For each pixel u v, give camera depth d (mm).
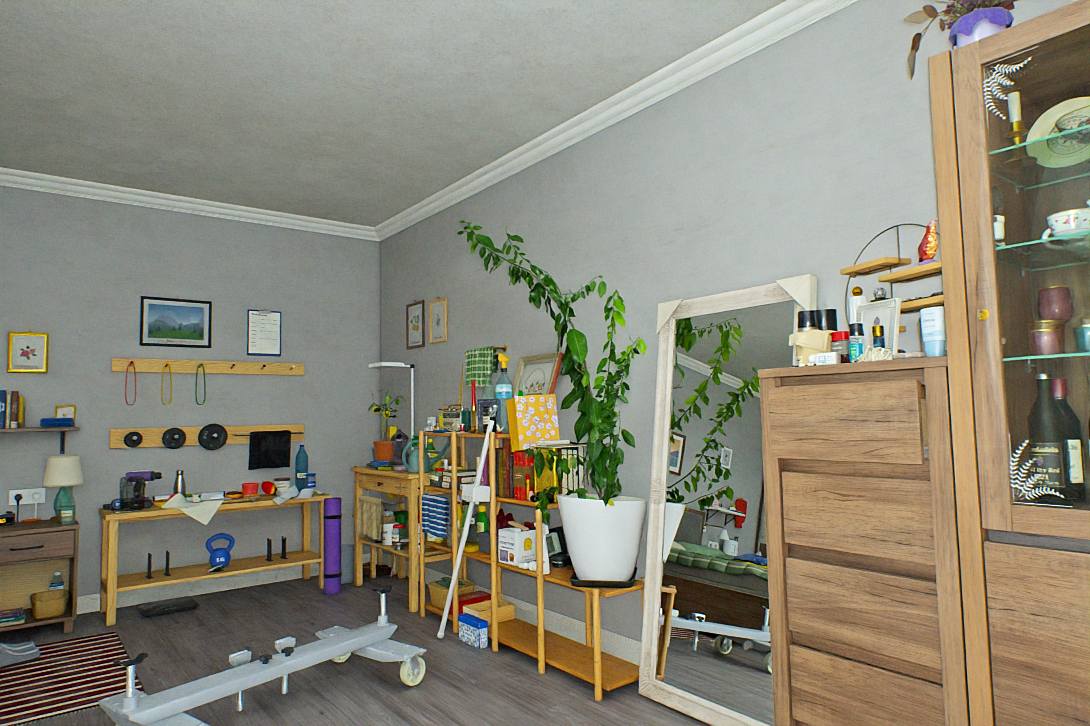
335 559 4441
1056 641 1376
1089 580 1337
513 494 3295
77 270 4207
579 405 2993
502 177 4063
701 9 2531
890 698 1656
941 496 1567
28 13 2473
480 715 2593
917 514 1619
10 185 4028
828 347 1899
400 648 2915
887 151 2263
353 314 5282
